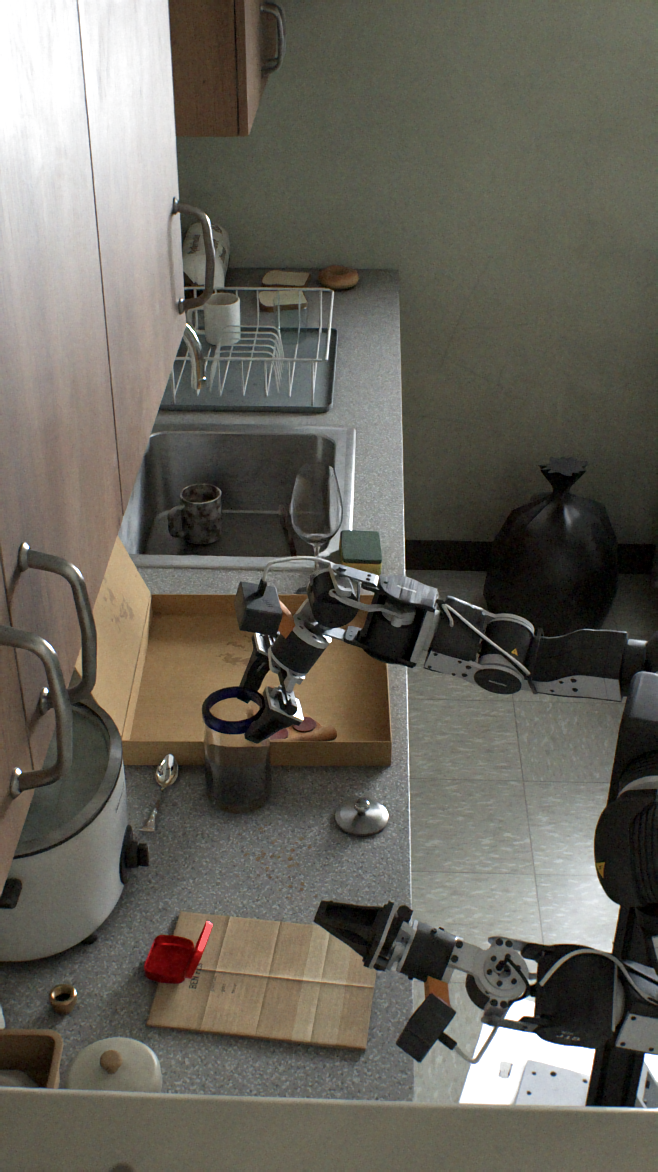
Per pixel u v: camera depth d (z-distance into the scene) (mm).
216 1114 498
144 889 1647
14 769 942
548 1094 1894
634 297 3496
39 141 976
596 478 3784
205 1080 1415
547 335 3563
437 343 3588
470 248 3445
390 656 1646
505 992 1364
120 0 1266
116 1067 1268
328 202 3397
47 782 937
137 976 1533
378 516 2409
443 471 3792
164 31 1530
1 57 871
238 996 1503
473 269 3475
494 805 3111
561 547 3473
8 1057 1408
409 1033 1338
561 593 3499
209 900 1632
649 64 3185
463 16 3145
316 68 3223
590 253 3439
